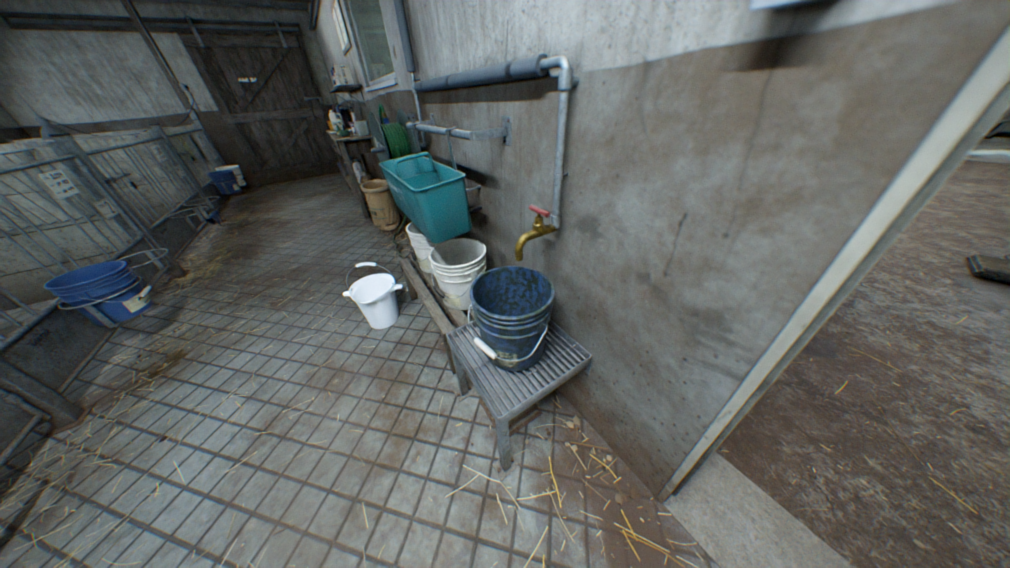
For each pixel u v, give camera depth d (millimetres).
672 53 446
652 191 548
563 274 890
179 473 1013
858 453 930
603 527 815
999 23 237
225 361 1457
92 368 1476
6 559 841
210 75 3937
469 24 879
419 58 1294
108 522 902
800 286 405
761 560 737
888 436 967
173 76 3549
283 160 4786
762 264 435
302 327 1644
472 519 850
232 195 4405
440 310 1252
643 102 507
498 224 1163
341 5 2266
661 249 572
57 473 1039
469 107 1047
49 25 3169
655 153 519
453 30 970
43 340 1229
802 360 1242
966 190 2716
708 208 474
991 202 2458
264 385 1314
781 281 422
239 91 4155
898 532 767
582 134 646
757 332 473
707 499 851
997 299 1476
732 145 418
